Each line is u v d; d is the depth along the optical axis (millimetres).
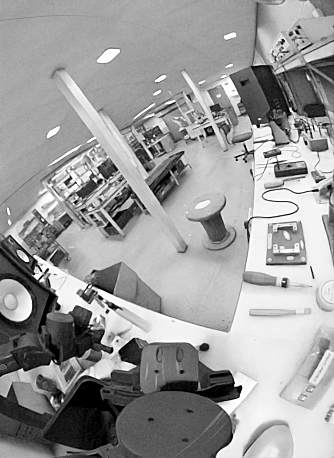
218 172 3027
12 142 1318
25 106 943
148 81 2497
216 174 3006
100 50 846
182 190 3278
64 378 423
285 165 628
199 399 67
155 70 2053
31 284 731
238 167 2745
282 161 706
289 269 359
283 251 382
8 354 171
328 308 211
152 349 113
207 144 5234
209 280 1439
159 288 1695
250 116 1306
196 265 1661
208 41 1346
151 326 471
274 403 150
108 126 2848
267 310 312
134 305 576
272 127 807
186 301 1402
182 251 1908
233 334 330
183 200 2918
